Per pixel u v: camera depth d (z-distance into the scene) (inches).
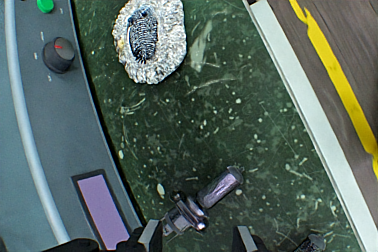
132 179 10.06
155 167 9.80
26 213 6.41
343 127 37.48
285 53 33.53
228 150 9.11
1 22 7.17
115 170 9.42
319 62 38.67
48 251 2.77
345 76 37.70
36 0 8.59
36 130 6.84
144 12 9.11
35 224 6.27
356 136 36.97
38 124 7.01
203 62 9.46
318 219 8.28
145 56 9.19
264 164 8.80
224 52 9.29
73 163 7.72
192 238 9.34
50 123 7.49
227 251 8.98
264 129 8.84
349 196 30.88
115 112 10.37
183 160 9.51
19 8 7.61
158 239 4.81
